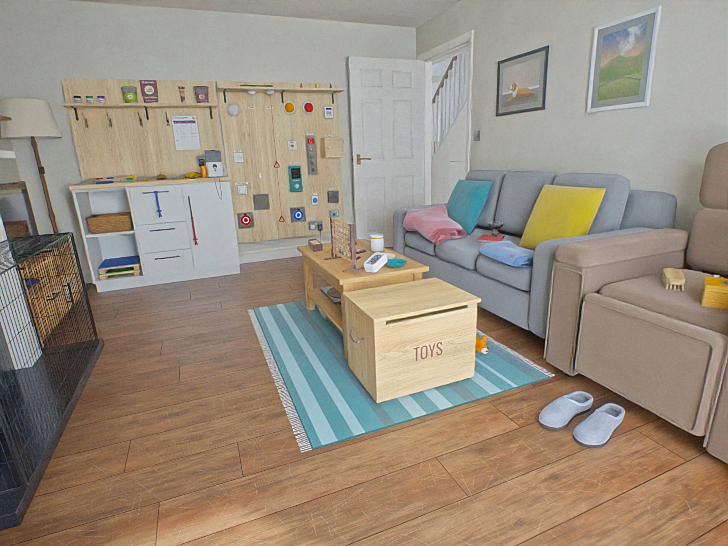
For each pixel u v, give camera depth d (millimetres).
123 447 1539
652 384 1450
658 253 1837
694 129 2076
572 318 1760
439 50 3994
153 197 3394
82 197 3368
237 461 1448
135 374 2077
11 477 1333
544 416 1556
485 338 2138
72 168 3503
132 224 3522
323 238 4538
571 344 1785
